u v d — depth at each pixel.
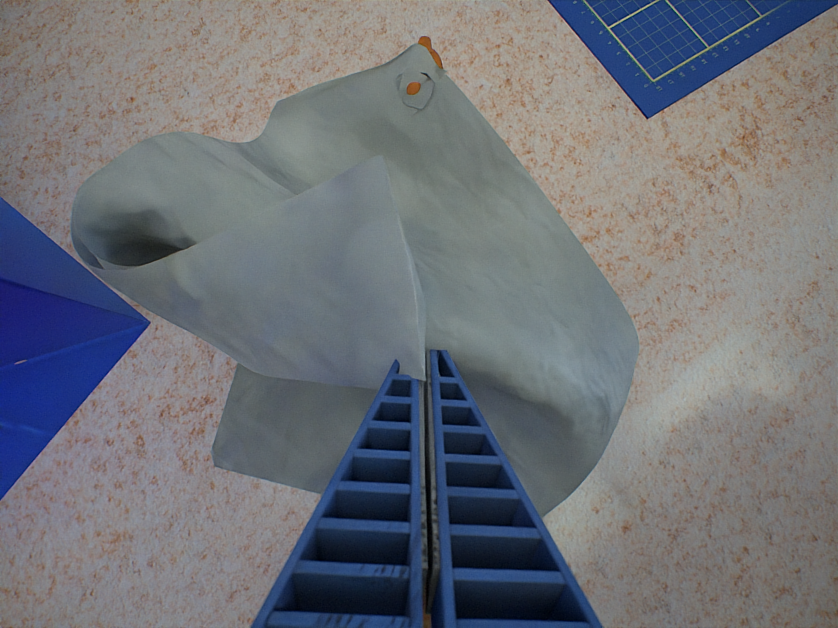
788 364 0.317
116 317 0.294
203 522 0.300
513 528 0.089
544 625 0.075
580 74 0.362
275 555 0.296
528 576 0.082
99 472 0.307
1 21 0.377
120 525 0.300
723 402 0.313
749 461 0.305
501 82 0.361
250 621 0.289
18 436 0.292
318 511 0.089
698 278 0.330
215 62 0.367
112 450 0.309
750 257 0.332
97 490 0.304
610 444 0.308
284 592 0.078
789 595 0.289
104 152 0.352
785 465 0.304
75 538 0.299
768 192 0.342
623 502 0.301
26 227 0.319
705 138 0.351
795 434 0.308
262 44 0.369
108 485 0.305
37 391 0.288
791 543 0.295
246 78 0.364
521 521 0.095
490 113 0.356
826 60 0.364
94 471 0.307
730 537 0.296
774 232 0.336
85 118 0.358
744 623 0.286
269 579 0.293
